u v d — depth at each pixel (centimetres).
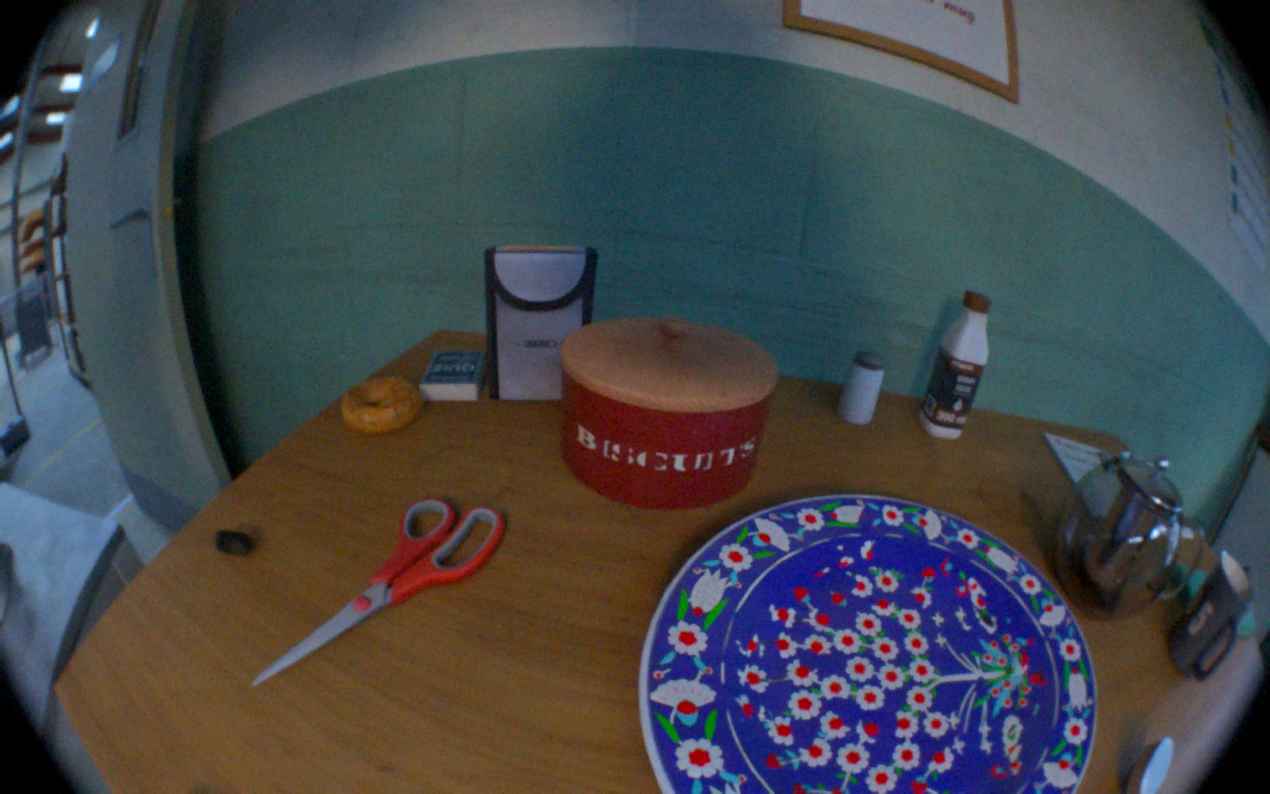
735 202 52.9
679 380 32.8
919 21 35.9
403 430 40.9
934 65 38.4
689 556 30.5
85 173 39.7
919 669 19.8
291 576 23.3
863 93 43.5
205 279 73.0
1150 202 34.0
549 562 29.0
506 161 54.9
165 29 28.6
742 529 28.2
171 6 25.9
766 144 49.1
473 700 19.1
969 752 13.7
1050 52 31.1
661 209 54.8
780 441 44.8
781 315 57.8
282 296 70.4
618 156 52.8
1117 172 35.1
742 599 23.5
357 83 51.5
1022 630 19.5
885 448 44.6
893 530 28.6
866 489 38.1
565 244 58.7
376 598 22.9
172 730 9.3
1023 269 47.4
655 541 31.7
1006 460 43.1
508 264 40.8
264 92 52.6
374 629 21.7
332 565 25.2
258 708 14.1
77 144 34.4
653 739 15.4
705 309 59.3
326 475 33.3
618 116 50.5
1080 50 28.1
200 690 12.9
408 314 67.1
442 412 44.6
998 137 40.7
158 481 81.7
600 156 53.1
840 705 18.4
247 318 74.6
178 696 11.5
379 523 29.7
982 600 23.0
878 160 46.9
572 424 35.5
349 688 17.7
